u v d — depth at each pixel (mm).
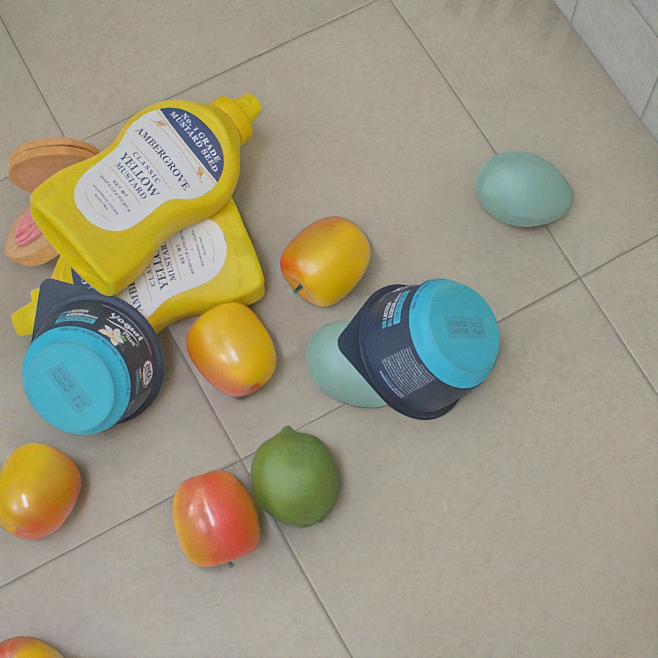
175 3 1179
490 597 1000
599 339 1072
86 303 1001
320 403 1052
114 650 983
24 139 1131
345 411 1050
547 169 1065
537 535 1017
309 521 985
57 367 967
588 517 1022
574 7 1152
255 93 1148
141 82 1151
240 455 1036
